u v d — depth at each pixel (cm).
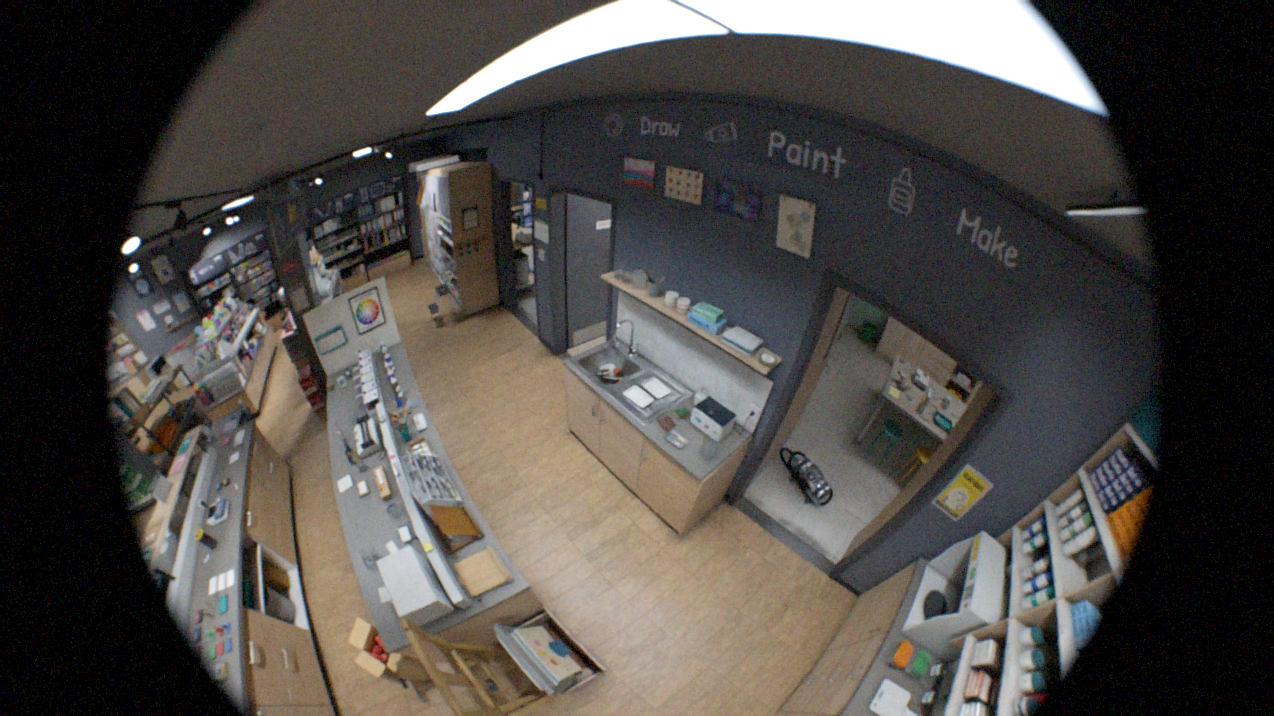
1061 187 29.5
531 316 501.5
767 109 132.6
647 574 227.7
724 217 188.4
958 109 36.3
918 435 347.7
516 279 534.6
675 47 71.7
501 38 55.1
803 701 108.5
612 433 265.5
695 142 177.3
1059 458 59.9
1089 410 45.8
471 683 86.1
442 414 335.1
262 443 168.8
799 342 183.5
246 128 34.6
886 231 119.5
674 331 254.3
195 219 85.8
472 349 429.5
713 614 199.1
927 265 108.4
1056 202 38.7
